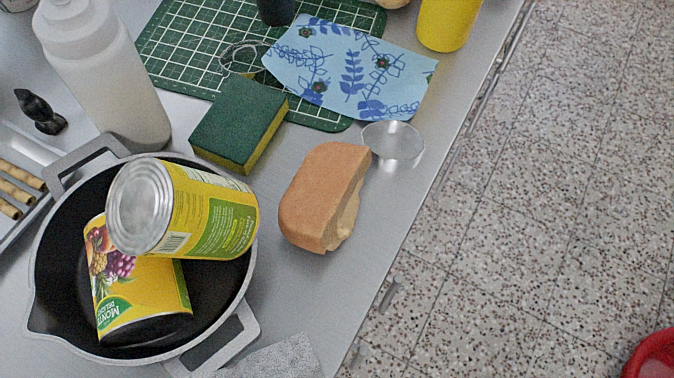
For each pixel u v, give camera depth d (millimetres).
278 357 420
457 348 1303
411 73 581
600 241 1460
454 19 547
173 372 367
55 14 360
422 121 550
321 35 602
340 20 617
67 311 416
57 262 430
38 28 369
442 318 1340
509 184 1545
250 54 585
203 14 617
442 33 568
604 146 1623
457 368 1279
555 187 1544
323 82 567
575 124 1663
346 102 554
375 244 479
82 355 370
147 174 348
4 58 579
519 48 1823
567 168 1579
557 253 1438
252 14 619
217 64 578
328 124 541
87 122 538
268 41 597
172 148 525
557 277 1405
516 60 1794
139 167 354
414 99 562
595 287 1392
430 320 1337
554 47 1830
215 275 451
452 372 1274
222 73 562
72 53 374
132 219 349
